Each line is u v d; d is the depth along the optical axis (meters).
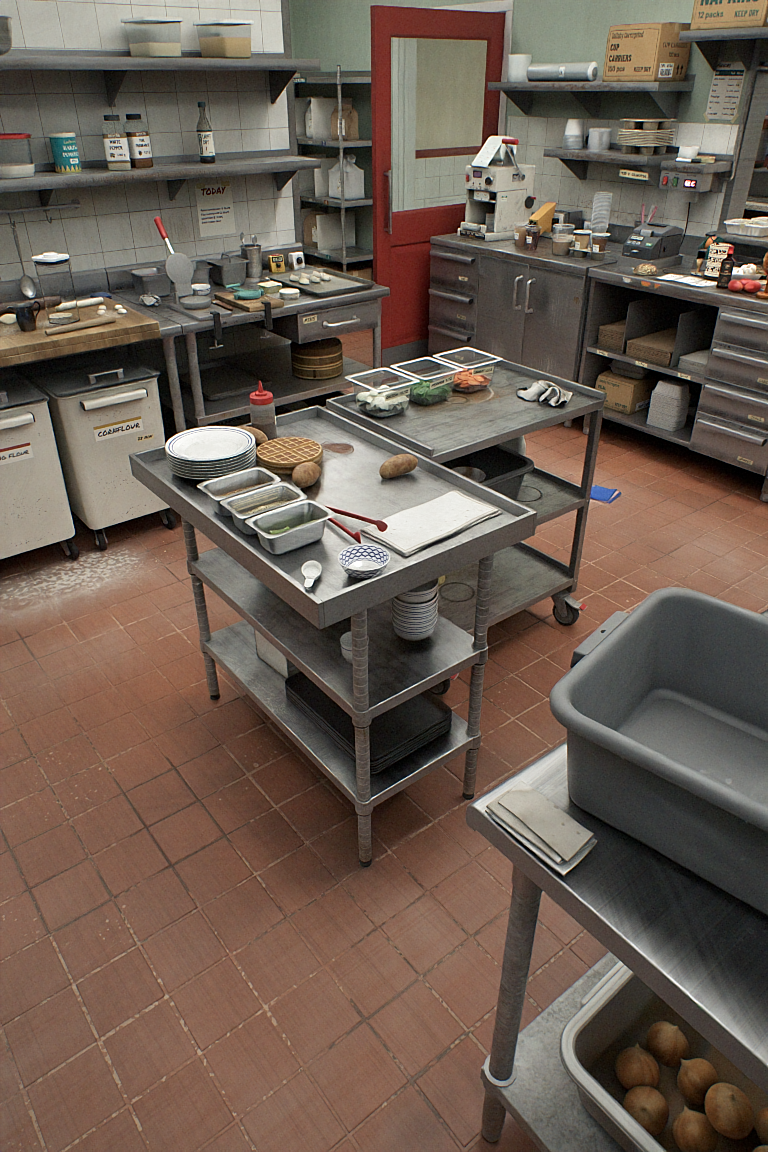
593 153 4.222
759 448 3.621
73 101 3.226
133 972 1.794
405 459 1.994
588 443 2.564
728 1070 1.381
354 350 5.916
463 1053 1.641
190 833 2.124
